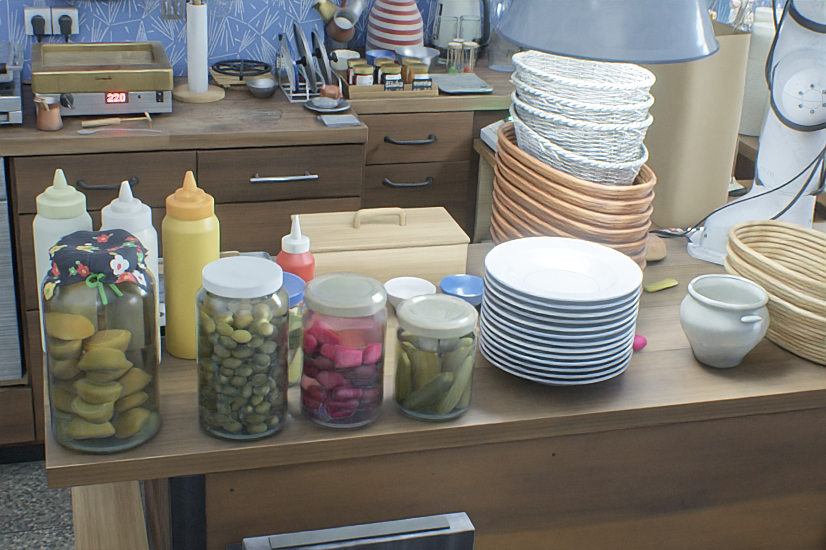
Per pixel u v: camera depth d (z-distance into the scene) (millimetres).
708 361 1863
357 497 1682
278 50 3555
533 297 1706
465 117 3471
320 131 3105
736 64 2533
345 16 3510
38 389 3179
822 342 1856
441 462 1697
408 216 2152
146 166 3022
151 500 2094
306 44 3260
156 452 1576
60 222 1713
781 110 2087
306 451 1624
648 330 1976
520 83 1960
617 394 1776
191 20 3222
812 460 1883
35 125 3018
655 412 1755
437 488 1712
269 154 3095
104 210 1693
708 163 2597
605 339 1724
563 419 1716
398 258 2052
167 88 3095
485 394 1757
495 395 1756
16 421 3199
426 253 2062
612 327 1733
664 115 2578
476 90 3454
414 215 2158
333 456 1638
